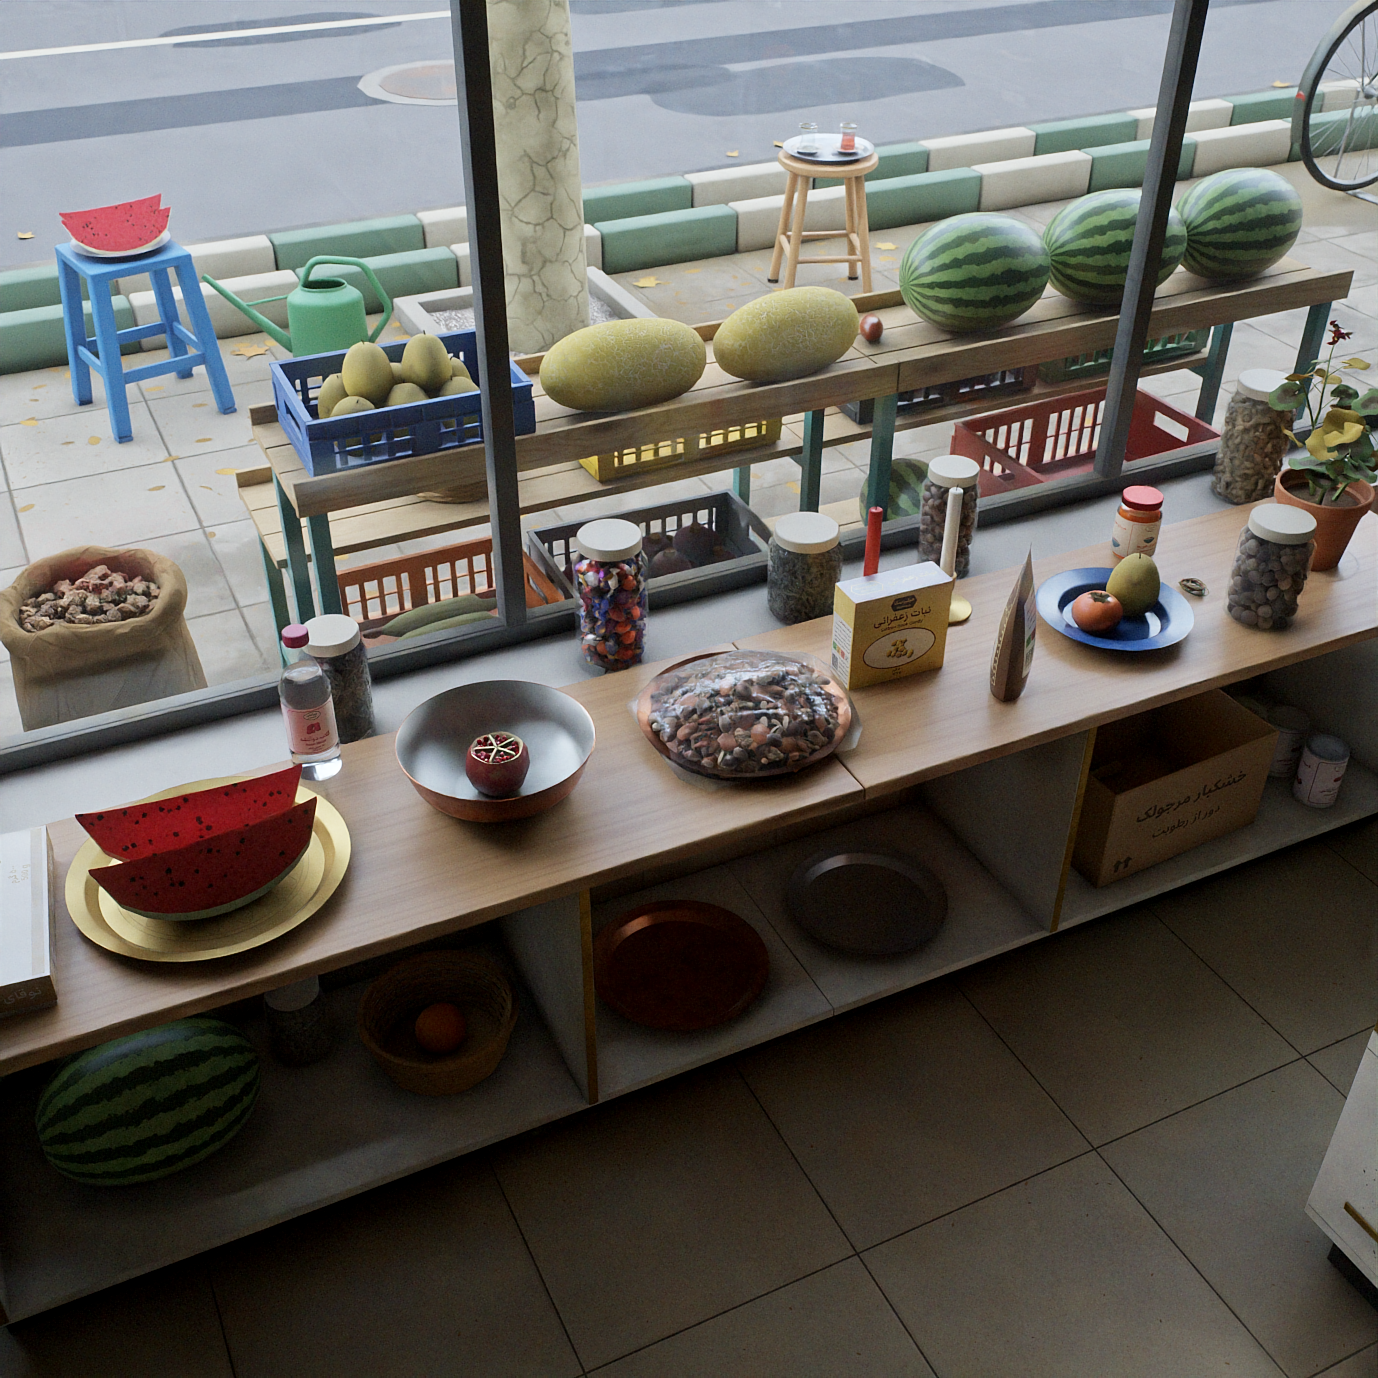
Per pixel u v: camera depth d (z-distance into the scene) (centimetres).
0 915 176.5
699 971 238.1
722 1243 208.9
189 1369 193.7
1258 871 270.8
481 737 201.8
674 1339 197.3
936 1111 227.3
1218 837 264.8
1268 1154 221.2
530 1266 205.9
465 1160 219.2
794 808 200.5
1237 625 236.9
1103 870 251.9
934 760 208.9
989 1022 241.6
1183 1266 206.2
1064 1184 216.9
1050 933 247.4
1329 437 228.7
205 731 220.4
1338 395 246.9
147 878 178.0
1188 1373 193.7
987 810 252.9
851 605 214.9
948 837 264.6
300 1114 215.6
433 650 232.7
